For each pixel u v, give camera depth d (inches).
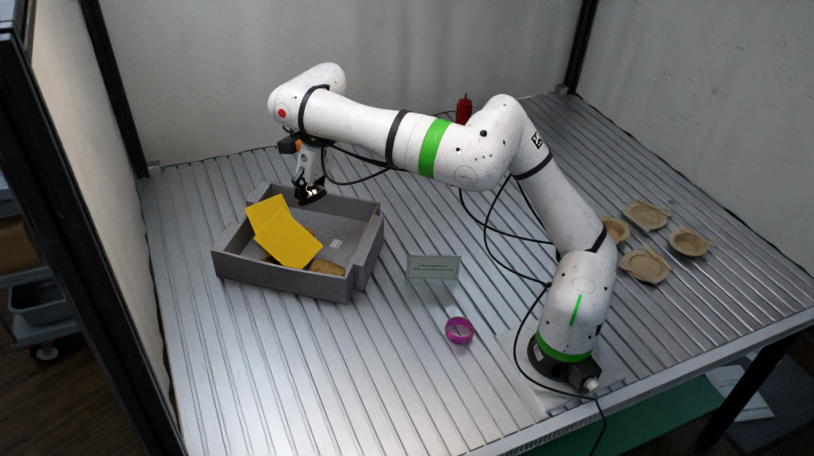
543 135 87.71
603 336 59.36
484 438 50.30
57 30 40.04
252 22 70.65
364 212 68.94
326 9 73.50
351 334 58.09
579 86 97.37
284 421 51.11
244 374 53.99
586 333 50.13
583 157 83.70
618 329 59.97
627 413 80.63
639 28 82.32
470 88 90.59
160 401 29.52
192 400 51.71
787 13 62.81
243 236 64.75
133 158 73.23
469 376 54.91
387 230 69.99
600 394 54.01
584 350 51.89
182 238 67.40
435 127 46.00
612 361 56.25
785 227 69.07
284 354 55.94
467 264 66.21
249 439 49.23
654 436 78.14
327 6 73.29
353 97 82.90
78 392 89.73
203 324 58.15
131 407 28.86
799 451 87.35
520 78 93.79
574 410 52.76
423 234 69.73
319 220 69.63
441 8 79.91
